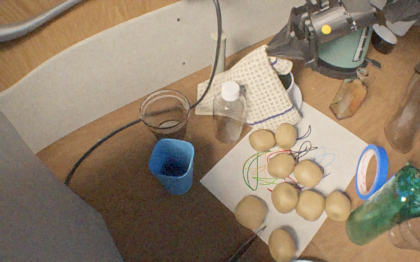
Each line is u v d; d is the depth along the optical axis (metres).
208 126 0.540
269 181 0.473
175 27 0.505
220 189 0.464
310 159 0.498
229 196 0.457
